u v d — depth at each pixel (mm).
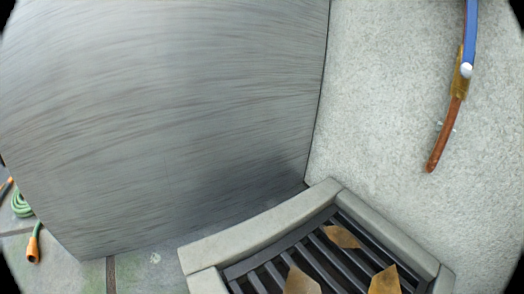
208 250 197
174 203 246
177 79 179
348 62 262
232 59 206
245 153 287
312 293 160
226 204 314
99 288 141
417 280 142
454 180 138
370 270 178
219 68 202
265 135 295
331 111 324
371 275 171
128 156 177
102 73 124
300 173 412
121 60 132
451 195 142
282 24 219
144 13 124
